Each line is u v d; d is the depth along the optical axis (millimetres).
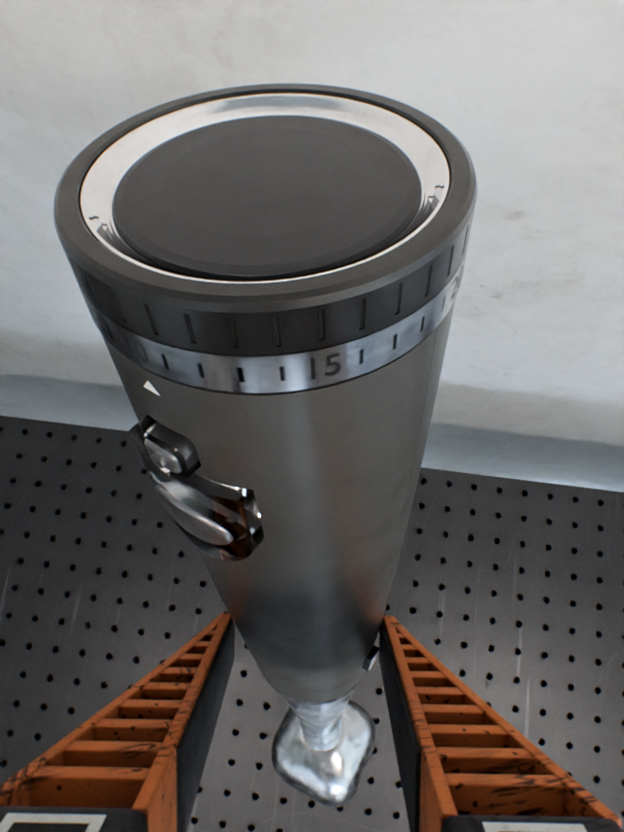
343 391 87
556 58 241
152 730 140
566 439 865
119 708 150
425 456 1125
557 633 574
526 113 271
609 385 616
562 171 306
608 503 602
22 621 570
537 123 276
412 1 224
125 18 246
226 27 244
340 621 160
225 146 100
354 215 86
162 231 85
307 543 120
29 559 583
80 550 585
